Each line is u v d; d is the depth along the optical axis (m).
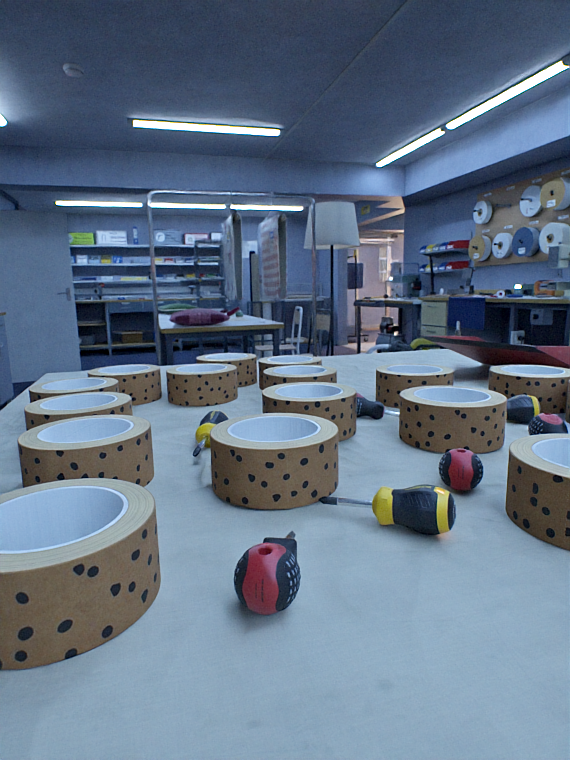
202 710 0.203
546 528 0.325
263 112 3.701
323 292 9.290
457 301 4.287
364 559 0.312
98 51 2.714
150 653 0.235
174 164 4.756
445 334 4.545
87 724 0.197
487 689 0.210
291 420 0.462
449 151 4.625
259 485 0.378
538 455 0.349
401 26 2.524
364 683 0.215
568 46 2.778
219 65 2.915
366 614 0.260
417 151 4.863
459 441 0.494
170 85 3.181
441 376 0.679
